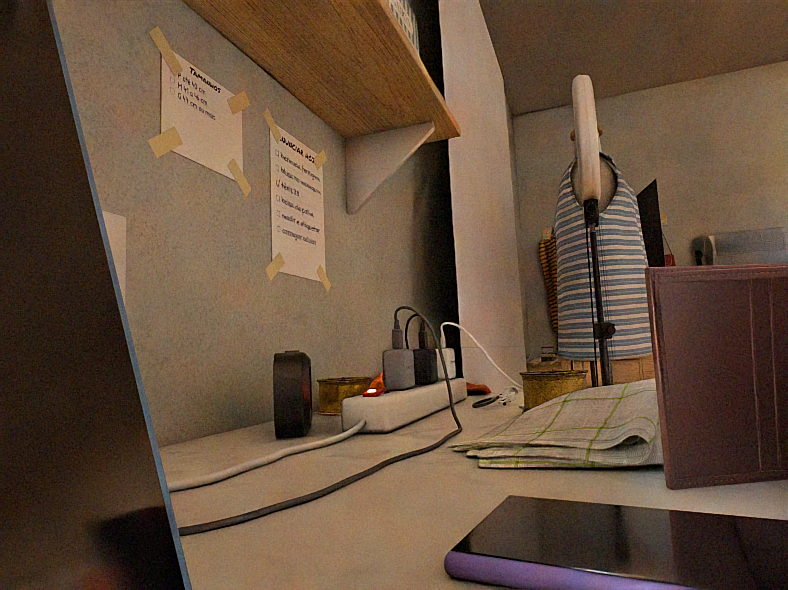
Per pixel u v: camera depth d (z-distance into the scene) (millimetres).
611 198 1464
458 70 1354
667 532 176
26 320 112
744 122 3283
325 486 297
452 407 525
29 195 126
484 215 1543
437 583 165
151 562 116
